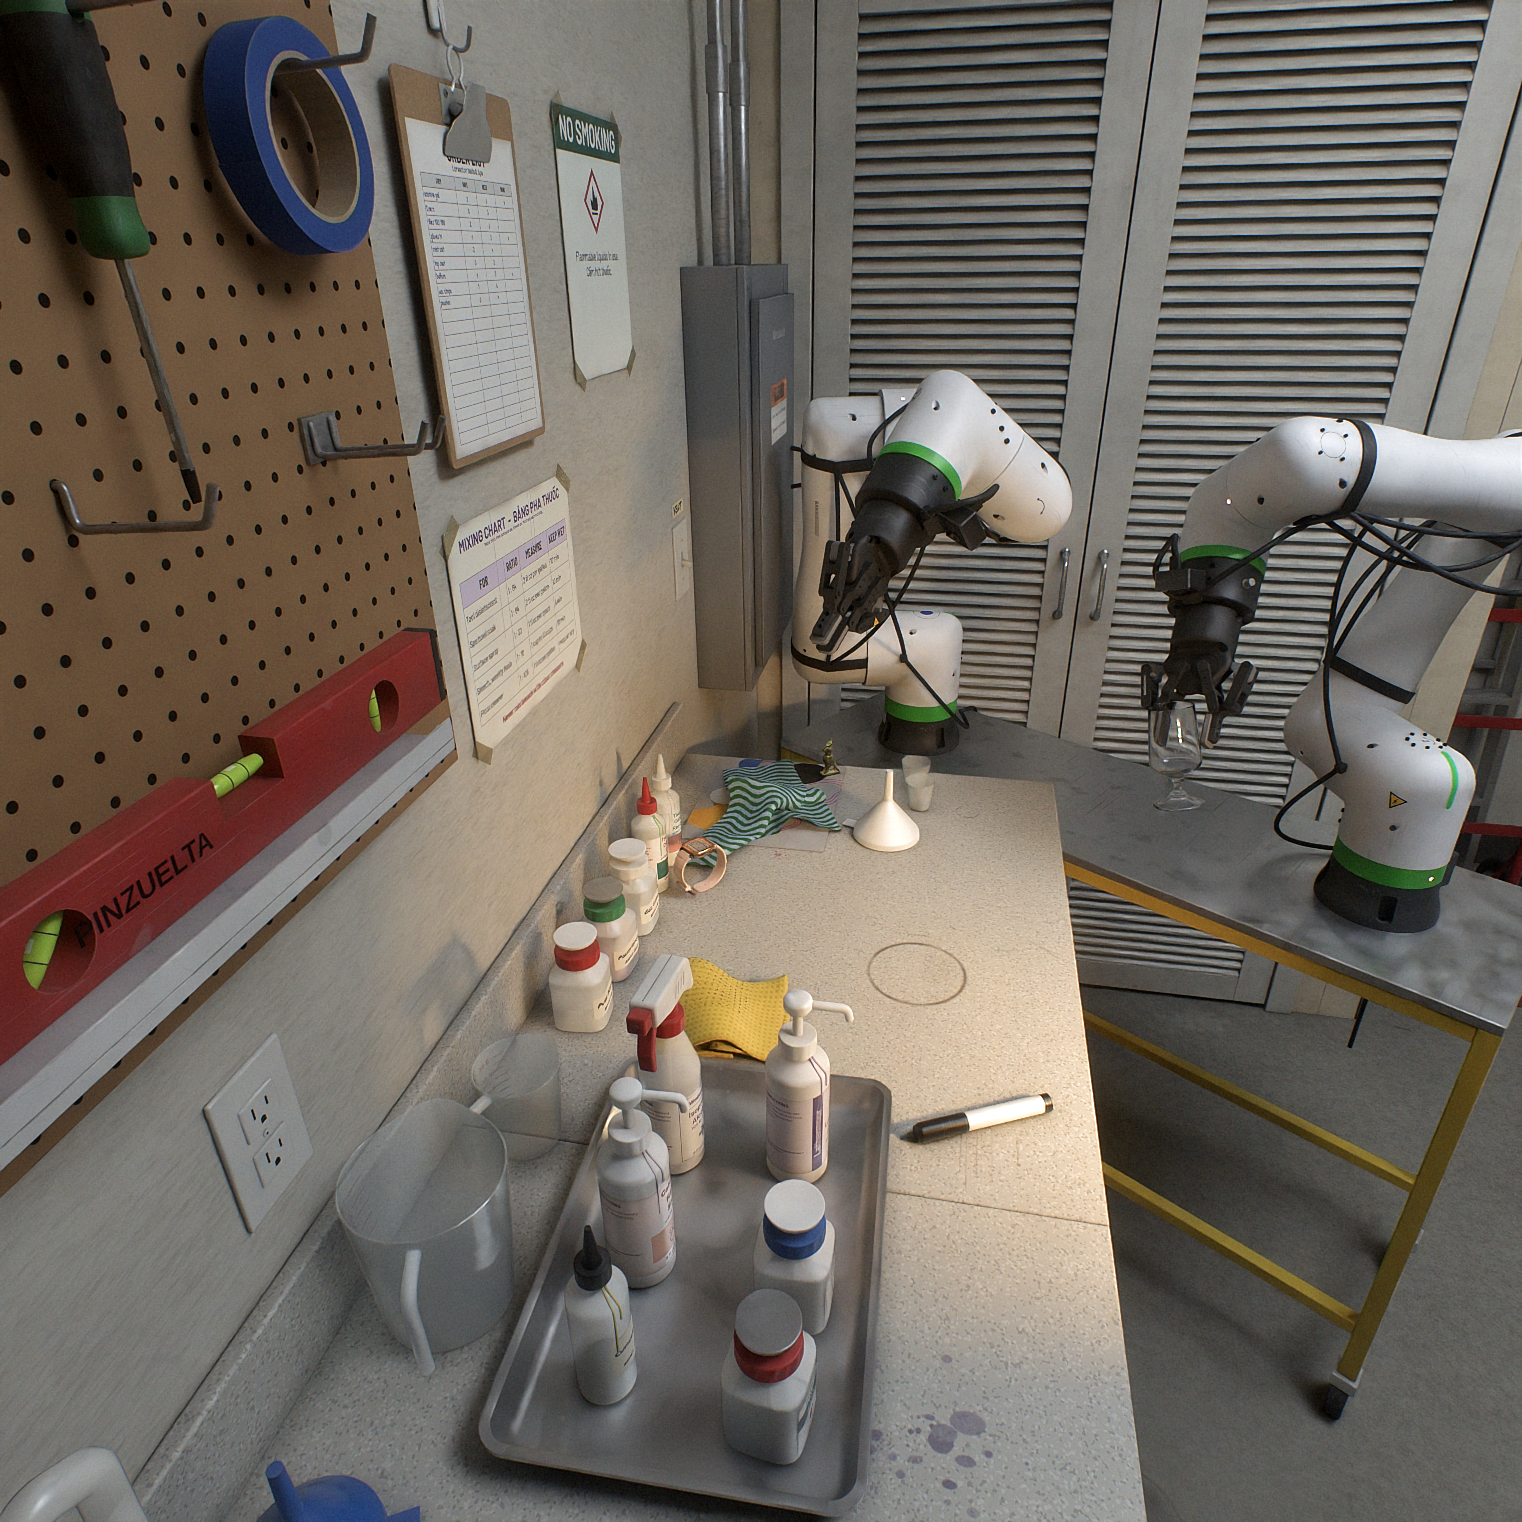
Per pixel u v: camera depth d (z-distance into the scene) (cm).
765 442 158.9
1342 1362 151.1
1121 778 176.4
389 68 70.0
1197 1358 163.6
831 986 110.4
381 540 71.6
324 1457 67.6
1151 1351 164.8
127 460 49.5
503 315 88.9
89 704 48.4
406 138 72.3
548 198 99.6
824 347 191.3
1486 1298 172.3
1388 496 110.1
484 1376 72.3
